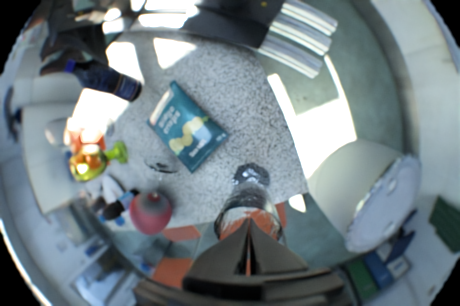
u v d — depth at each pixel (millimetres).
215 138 250
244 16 161
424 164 431
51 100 567
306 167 684
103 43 98
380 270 661
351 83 739
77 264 981
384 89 657
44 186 443
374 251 1002
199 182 311
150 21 195
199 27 184
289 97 873
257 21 161
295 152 257
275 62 818
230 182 297
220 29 182
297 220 1128
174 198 341
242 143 270
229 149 277
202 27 184
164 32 224
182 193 330
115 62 262
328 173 463
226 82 242
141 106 285
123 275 2661
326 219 1079
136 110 290
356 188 301
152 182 341
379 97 696
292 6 149
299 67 201
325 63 745
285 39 749
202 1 156
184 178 316
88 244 1656
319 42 164
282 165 268
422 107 348
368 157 311
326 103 831
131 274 2304
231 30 180
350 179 338
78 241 1385
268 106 242
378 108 726
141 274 2601
